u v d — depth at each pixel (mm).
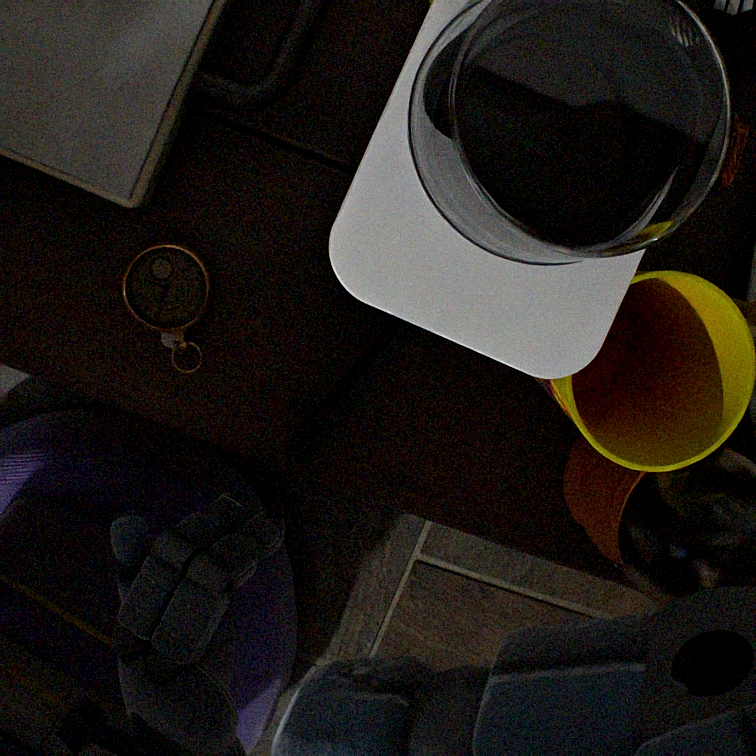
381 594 1377
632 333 493
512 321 271
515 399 496
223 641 1087
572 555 514
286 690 1390
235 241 470
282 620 1216
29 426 1194
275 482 1335
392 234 264
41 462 1128
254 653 1183
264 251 472
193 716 377
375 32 458
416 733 82
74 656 877
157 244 457
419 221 264
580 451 490
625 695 72
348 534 1357
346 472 494
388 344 440
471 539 1374
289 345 481
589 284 271
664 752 65
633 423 431
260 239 471
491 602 1394
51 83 405
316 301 478
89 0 400
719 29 446
